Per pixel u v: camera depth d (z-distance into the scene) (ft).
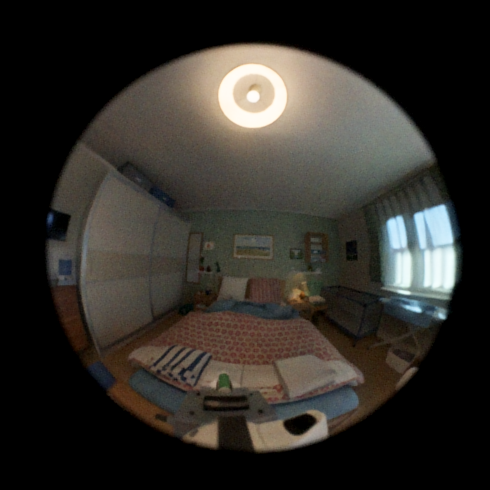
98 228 1.386
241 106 1.323
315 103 0.925
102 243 1.587
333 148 2.129
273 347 2.121
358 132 1.155
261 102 1.198
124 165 1.860
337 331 4.003
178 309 5.915
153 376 0.665
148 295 3.679
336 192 4.447
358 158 2.030
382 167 1.733
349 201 4.840
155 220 4.226
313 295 6.477
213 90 0.784
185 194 5.609
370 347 1.868
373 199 3.574
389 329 1.717
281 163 3.437
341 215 6.733
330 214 7.125
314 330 2.706
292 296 6.234
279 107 0.853
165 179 3.919
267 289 5.968
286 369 1.139
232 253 7.241
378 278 3.146
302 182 4.378
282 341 2.339
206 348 1.895
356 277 5.088
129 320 2.244
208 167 3.699
